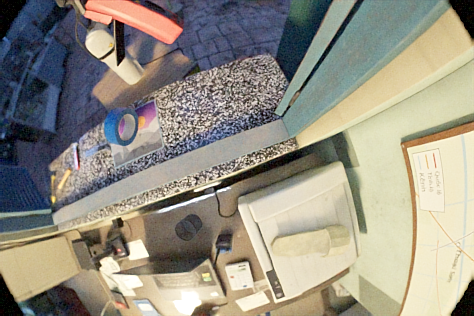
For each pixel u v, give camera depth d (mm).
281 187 464
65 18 2168
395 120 262
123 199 433
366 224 471
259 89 490
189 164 434
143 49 599
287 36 1117
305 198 417
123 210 447
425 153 184
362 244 506
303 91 284
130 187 427
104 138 476
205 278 575
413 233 224
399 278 257
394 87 116
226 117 479
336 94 198
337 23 121
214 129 475
